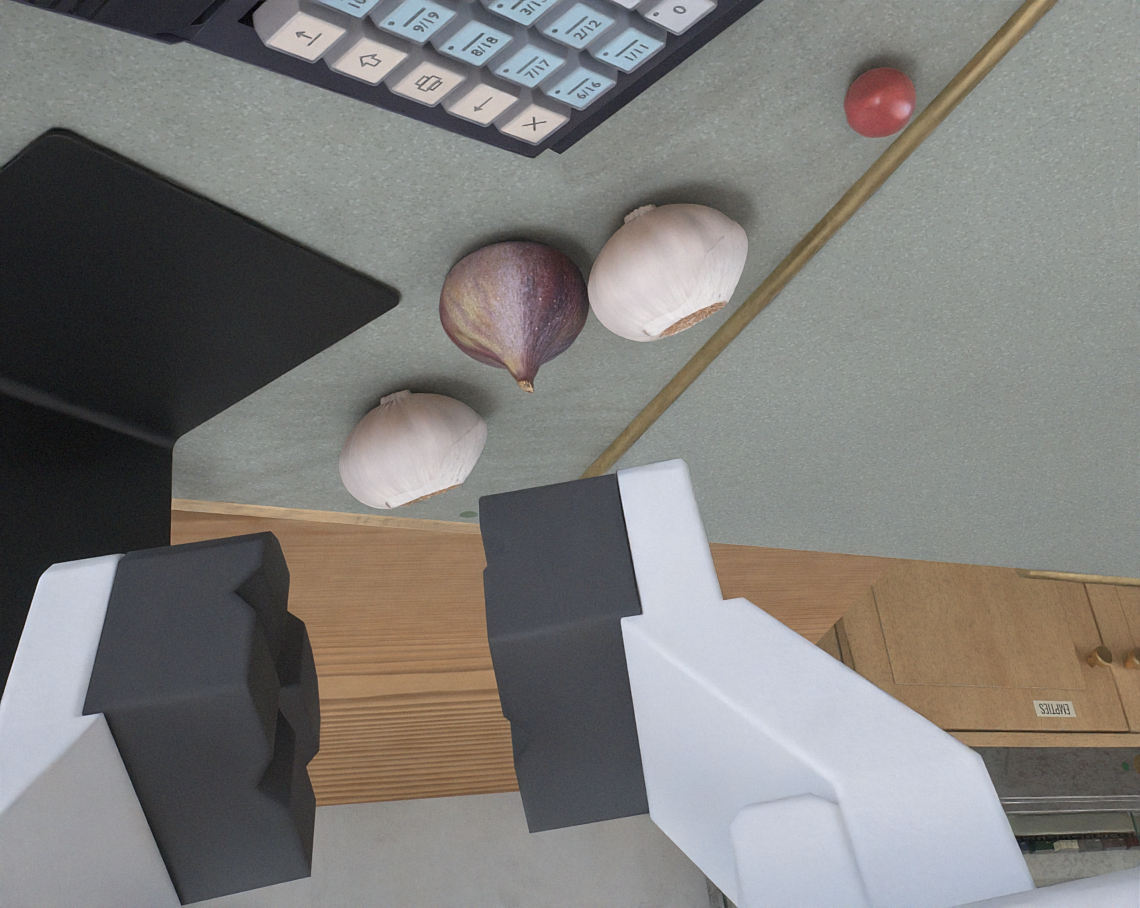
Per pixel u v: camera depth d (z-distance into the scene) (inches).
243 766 3.72
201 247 20.08
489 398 24.87
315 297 21.45
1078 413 29.19
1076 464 31.14
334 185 19.75
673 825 3.95
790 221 22.22
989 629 81.60
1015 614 83.23
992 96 20.63
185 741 3.64
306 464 25.60
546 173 20.31
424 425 23.06
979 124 21.09
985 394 27.85
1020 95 20.72
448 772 57.48
